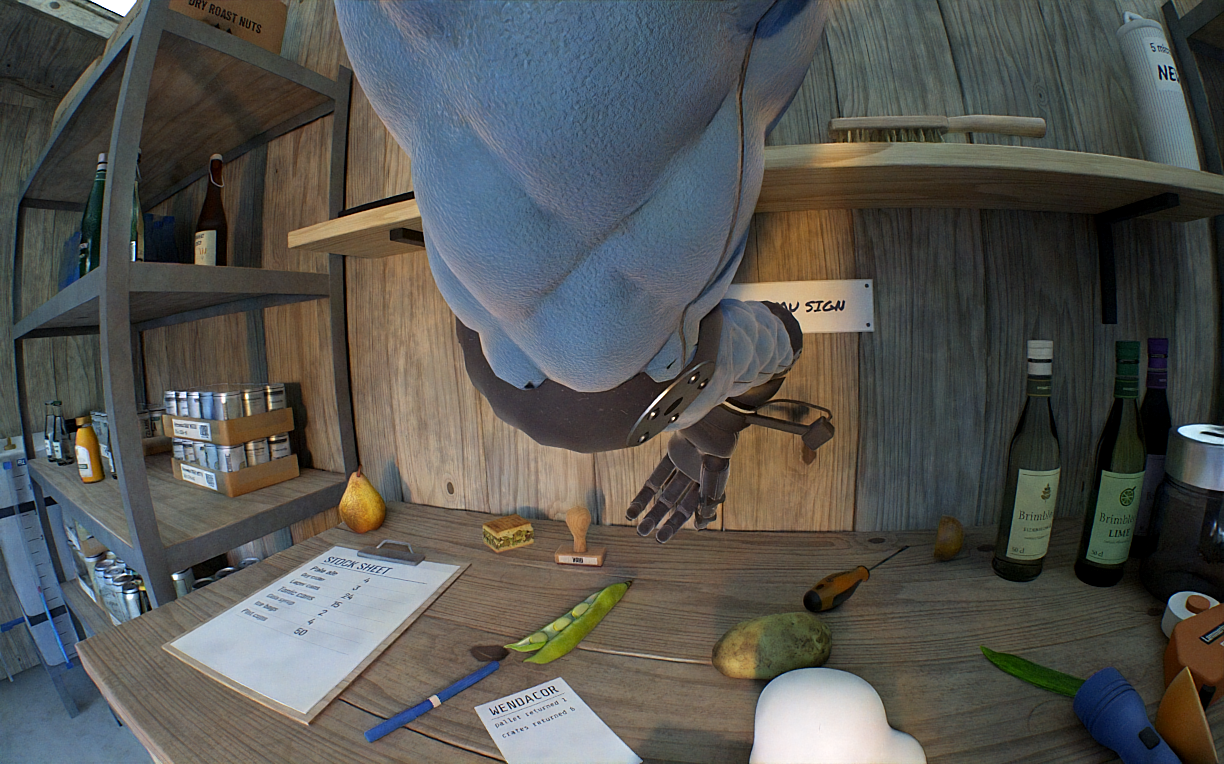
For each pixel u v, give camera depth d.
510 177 0.073
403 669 0.374
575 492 0.750
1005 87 0.511
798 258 0.630
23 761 0.436
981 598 0.397
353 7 0.055
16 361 0.739
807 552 0.577
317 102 0.821
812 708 0.220
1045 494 0.389
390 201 0.597
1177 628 0.198
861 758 0.196
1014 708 0.241
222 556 1.101
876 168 0.423
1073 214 0.500
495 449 0.785
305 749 0.255
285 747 0.252
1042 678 0.250
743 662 0.342
